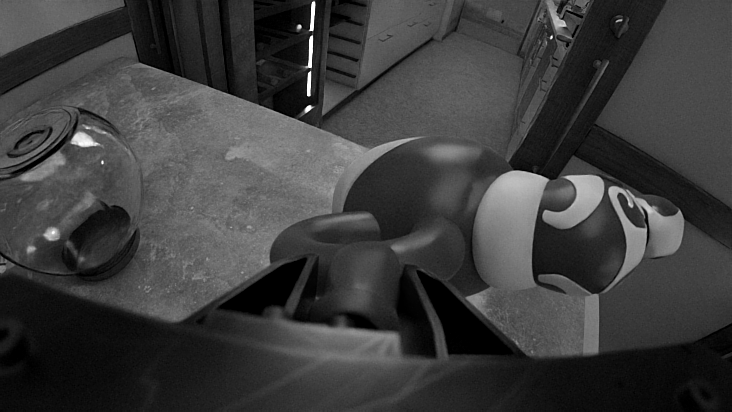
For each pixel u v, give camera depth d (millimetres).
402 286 96
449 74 2976
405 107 2367
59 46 541
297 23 1453
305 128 552
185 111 543
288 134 534
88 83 581
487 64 3430
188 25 861
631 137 501
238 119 545
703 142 422
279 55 1636
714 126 394
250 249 375
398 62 2947
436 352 54
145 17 732
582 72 469
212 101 575
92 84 579
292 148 511
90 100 536
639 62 414
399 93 2508
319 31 1422
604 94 471
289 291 91
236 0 776
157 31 796
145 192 403
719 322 606
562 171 619
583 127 530
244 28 867
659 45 378
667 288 645
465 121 2383
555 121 553
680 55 367
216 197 419
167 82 609
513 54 3997
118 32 678
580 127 534
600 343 906
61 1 498
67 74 601
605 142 524
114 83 589
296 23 1456
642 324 762
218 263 354
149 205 389
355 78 2160
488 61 3517
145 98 559
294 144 518
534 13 3491
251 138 514
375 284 83
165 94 576
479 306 370
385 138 2052
